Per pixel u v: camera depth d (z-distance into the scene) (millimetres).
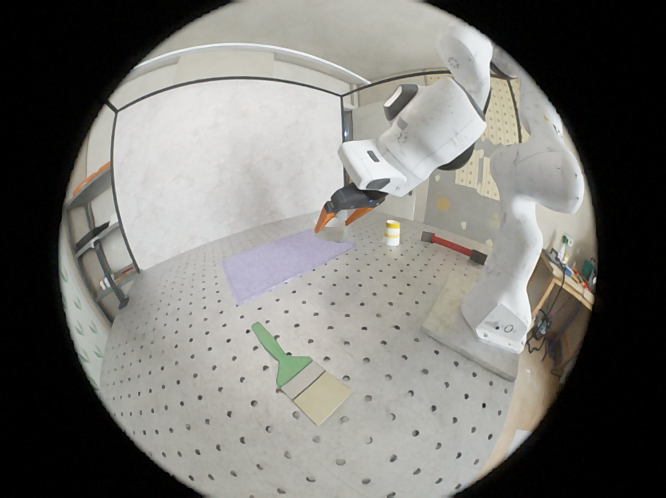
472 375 157
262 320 318
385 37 369
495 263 190
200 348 230
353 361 234
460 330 228
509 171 125
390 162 162
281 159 888
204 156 581
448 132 97
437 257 523
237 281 440
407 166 153
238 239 774
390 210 1759
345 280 440
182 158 498
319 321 318
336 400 165
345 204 242
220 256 606
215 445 71
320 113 890
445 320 260
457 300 301
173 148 434
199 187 634
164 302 329
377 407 156
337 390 180
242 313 333
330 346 264
